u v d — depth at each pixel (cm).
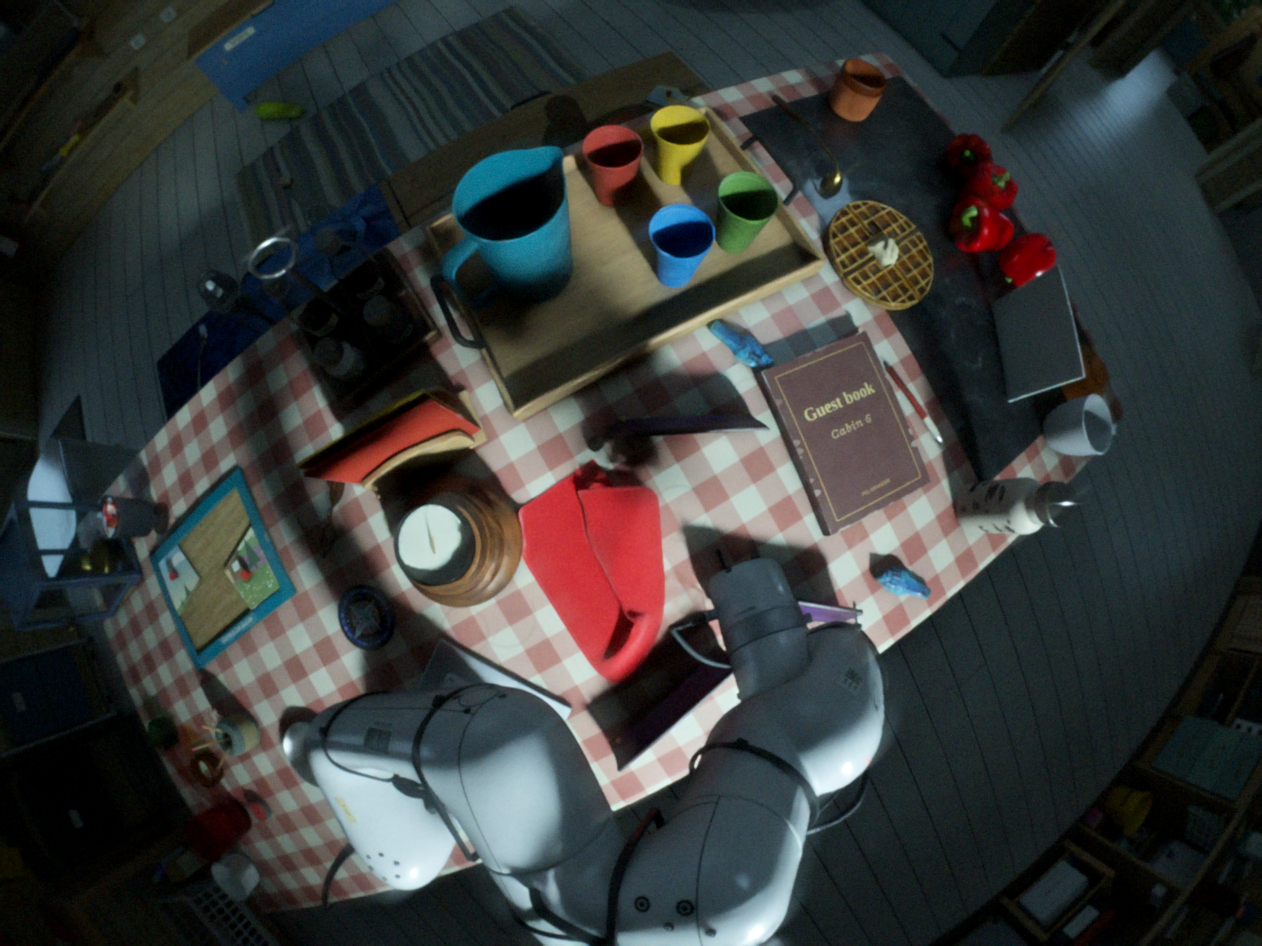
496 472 60.0
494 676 57.2
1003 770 126.1
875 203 61.0
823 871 124.7
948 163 61.5
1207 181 140.5
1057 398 60.4
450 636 58.5
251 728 55.4
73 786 82.6
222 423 60.9
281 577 58.1
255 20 111.1
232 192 145.1
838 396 58.3
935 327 61.2
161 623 58.4
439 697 23.6
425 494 52.1
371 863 28.4
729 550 59.2
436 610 58.8
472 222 49.9
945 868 123.2
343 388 60.3
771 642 38.2
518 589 58.9
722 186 52.9
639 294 61.1
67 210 129.3
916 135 64.1
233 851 55.1
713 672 53.9
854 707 26.1
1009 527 48.6
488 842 19.5
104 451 92.4
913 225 60.8
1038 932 90.6
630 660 57.8
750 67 147.0
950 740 127.8
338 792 28.8
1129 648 128.4
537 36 147.8
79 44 57.6
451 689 25.9
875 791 127.0
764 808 20.9
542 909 18.0
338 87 148.6
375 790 29.9
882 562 58.9
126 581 55.5
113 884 62.5
